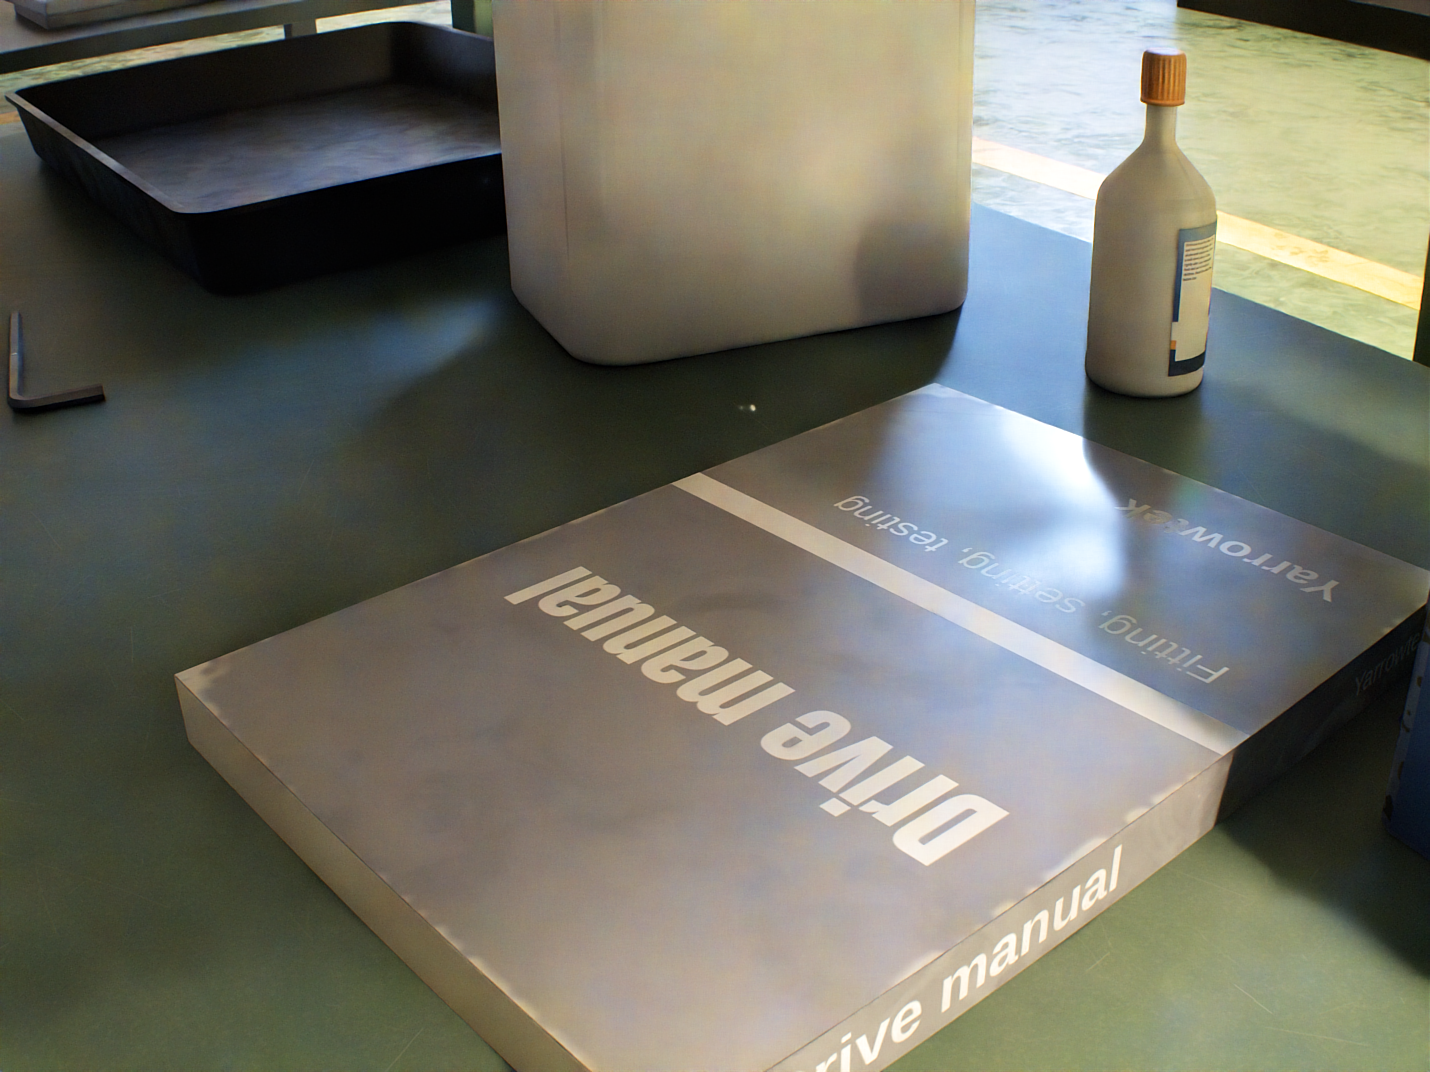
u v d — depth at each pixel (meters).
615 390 0.652
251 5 1.410
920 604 0.447
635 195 0.639
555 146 0.641
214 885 0.376
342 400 0.652
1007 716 0.396
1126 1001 0.334
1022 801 0.364
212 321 0.748
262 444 0.614
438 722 0.400
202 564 0.526
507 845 0.355
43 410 0.655
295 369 0.686
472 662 0.425
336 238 0.791
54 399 0.654
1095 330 0.633
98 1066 0.320
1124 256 0.608
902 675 0.414
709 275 0.666
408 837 0.358
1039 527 0.486
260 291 0.786
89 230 0.908
